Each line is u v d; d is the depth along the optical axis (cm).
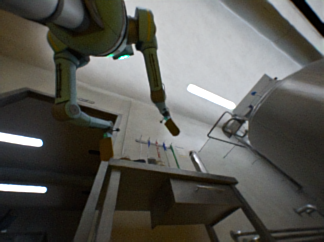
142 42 70.4
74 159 347.2
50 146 311.3
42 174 319.8
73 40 42.3
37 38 195.1
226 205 59.3
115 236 65.3
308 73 73.6
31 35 192.1
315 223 145.5
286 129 73.8
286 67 286.3
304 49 222.0
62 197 438.2
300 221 137.6
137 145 138.9
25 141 282.8
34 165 337.9
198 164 80.5
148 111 245.9
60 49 58.0
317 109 62.8
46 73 208.8
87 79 238.4
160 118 239.0
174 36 220.4
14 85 144.3
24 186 374.9
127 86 256.9
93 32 41.7
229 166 182.4
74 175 351.6
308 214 155.0
